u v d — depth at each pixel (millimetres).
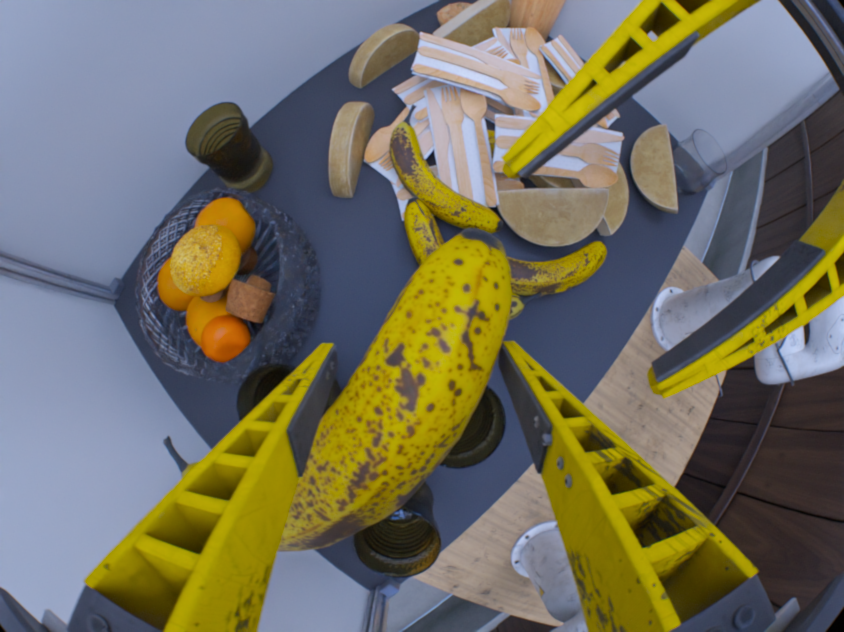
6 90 76
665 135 390
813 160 549
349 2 381
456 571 511
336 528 99
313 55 432
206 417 400
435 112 398
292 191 441
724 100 315
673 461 533
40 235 236
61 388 216
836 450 207
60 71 135
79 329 302
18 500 84
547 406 75
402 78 468
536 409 77
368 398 96
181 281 279
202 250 281
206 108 361
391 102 461
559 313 420
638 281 426
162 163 364
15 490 87
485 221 385
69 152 217
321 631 242
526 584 504
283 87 444
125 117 261
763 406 508
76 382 245
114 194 322
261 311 311
